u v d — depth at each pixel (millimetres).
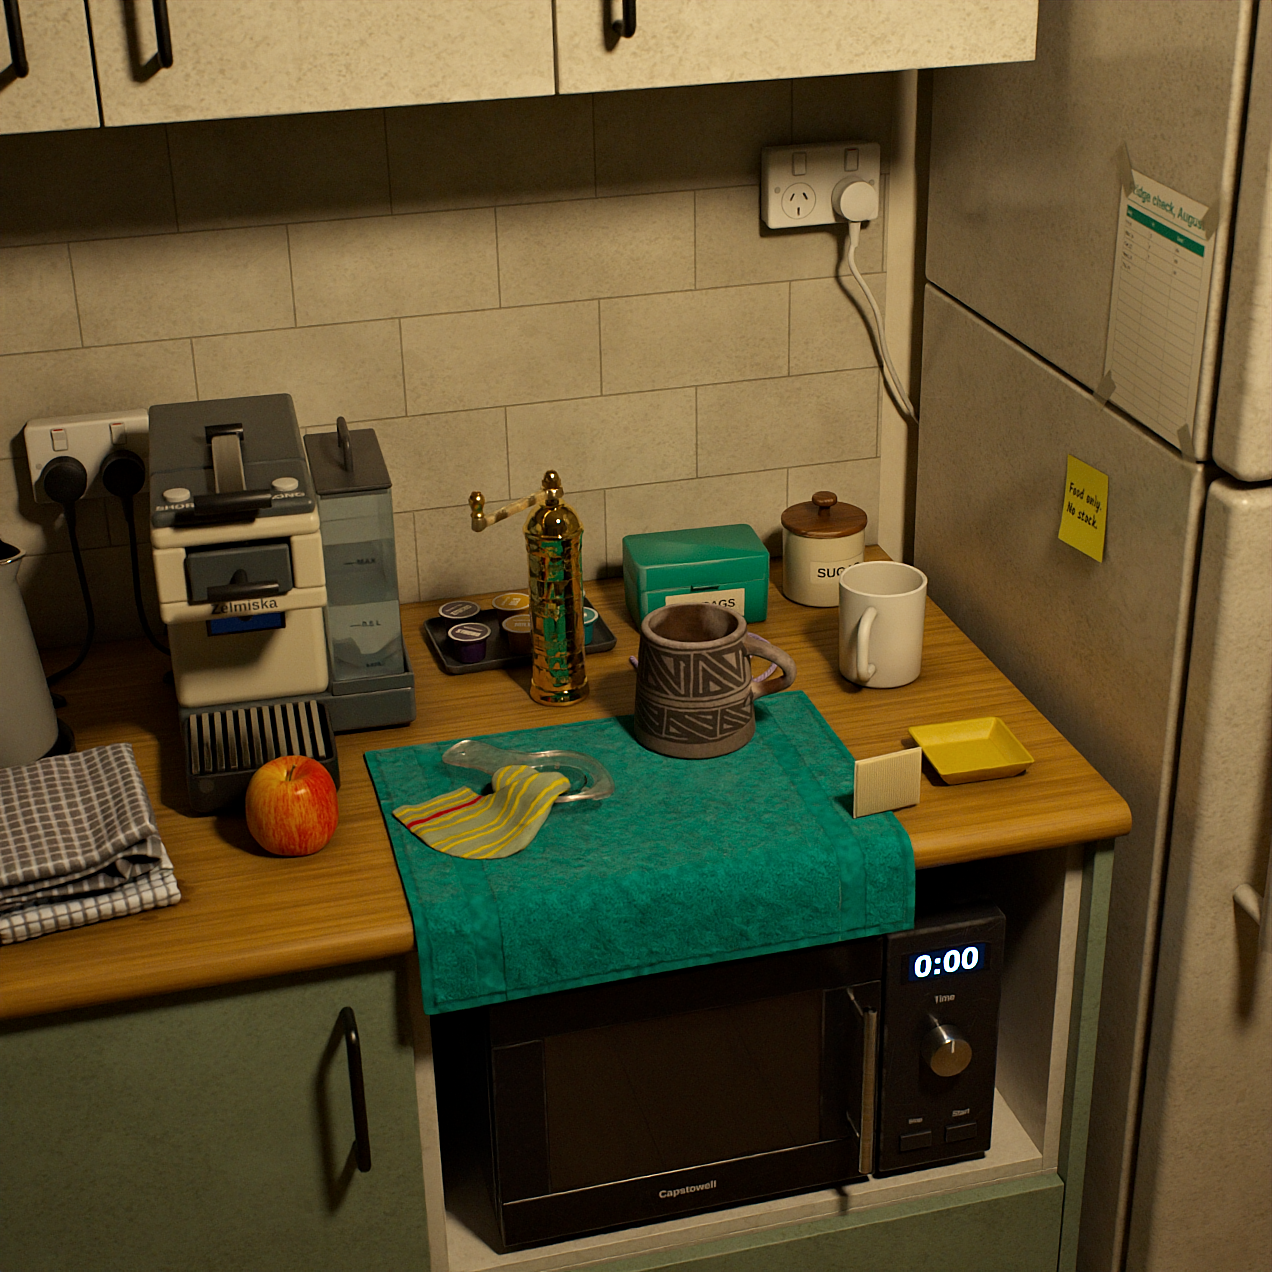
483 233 1950
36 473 1904
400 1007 1601
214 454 1687
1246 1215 1821
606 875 1599
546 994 1663
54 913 1536
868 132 2007
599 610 2062
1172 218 1543
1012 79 1787
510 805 1669
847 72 1643
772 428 2112
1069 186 1706
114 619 2014
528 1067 1687
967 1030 1792
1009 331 1861
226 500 1579
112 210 1853
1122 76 1594
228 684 1780
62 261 1860
